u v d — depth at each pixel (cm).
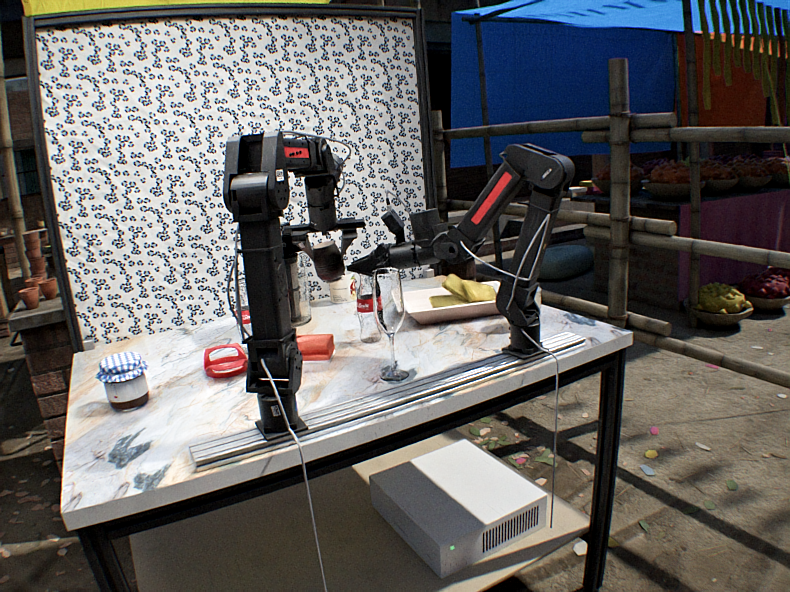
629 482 190.2
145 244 143.6
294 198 161.8
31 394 311.0
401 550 137.4
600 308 235.1
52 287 175.0
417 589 123.1
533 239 97.9
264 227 79.3
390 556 135.4
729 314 316.7
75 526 69.7
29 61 117.4
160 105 138.3
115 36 128.8
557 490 191.7
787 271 368.3
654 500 177.8
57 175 129.0
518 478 146.5
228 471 79.9
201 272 152.6
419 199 182.5
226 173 79.4
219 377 114.5
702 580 137.6
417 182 180.9
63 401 169.3
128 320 144.9
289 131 84.2
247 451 82.6
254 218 78.9
